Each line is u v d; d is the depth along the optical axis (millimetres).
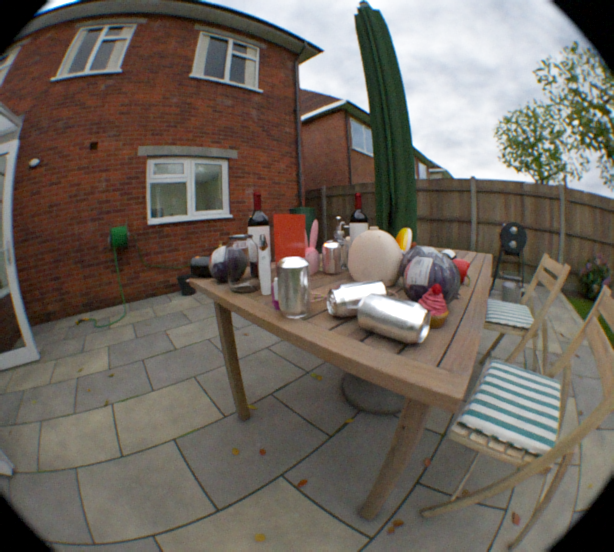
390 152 880
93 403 881
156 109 2451
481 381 518
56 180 1681
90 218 2188
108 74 1664
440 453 677
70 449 494
